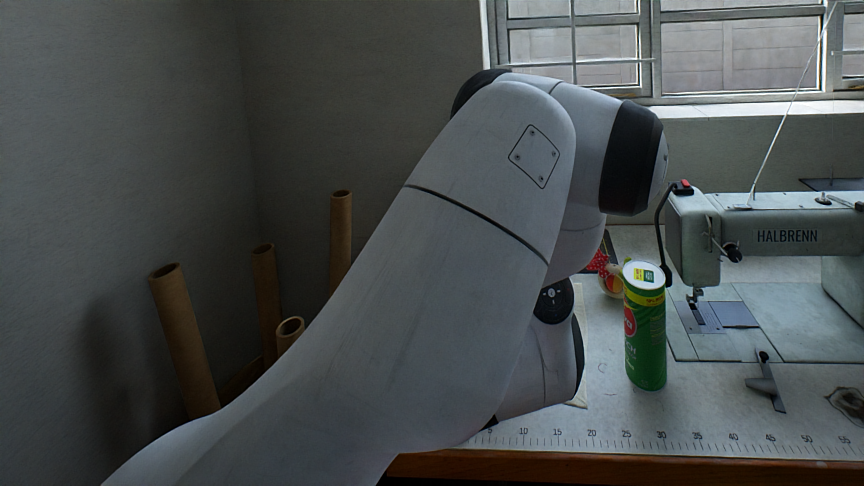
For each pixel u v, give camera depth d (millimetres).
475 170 221
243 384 924
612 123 318
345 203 885
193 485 159
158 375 822
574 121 323
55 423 650
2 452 586
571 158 263
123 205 769
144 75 820
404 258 194
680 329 700
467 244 197
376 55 1055
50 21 667
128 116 785
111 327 738
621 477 509
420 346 171
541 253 218
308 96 1080
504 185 217
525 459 516
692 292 786
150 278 724
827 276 750
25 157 627
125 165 776
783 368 619
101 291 725
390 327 174
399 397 162
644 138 306
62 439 658
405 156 1078
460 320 180
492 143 233
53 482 644
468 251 195
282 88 1082
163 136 855
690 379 609
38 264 637
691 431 536
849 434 523
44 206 648
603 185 304
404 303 180
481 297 187
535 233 216
